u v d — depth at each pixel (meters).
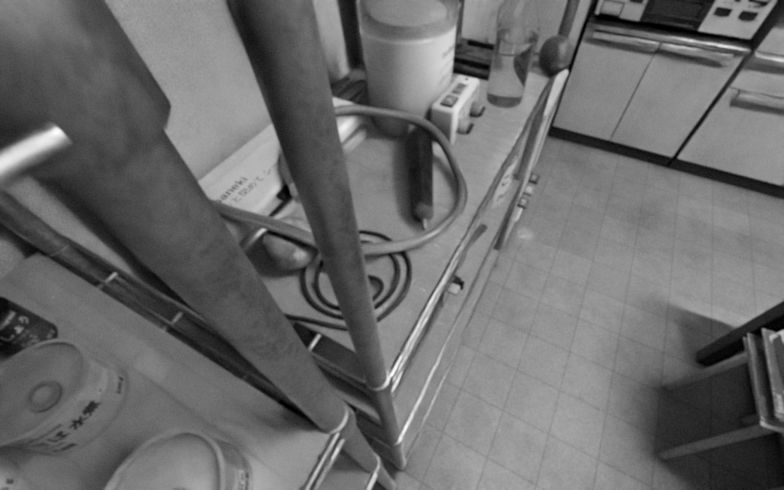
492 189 0.584
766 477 1.064
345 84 0.771
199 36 0.510
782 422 0.747
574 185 1.839
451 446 1.126
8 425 0.257
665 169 1.903
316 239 0.189
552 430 1.149
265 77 0.116
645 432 1.142
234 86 0.589
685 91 1.607
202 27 0.509
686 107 1.649
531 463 1.095
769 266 1.519
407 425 0.715
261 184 0.506
